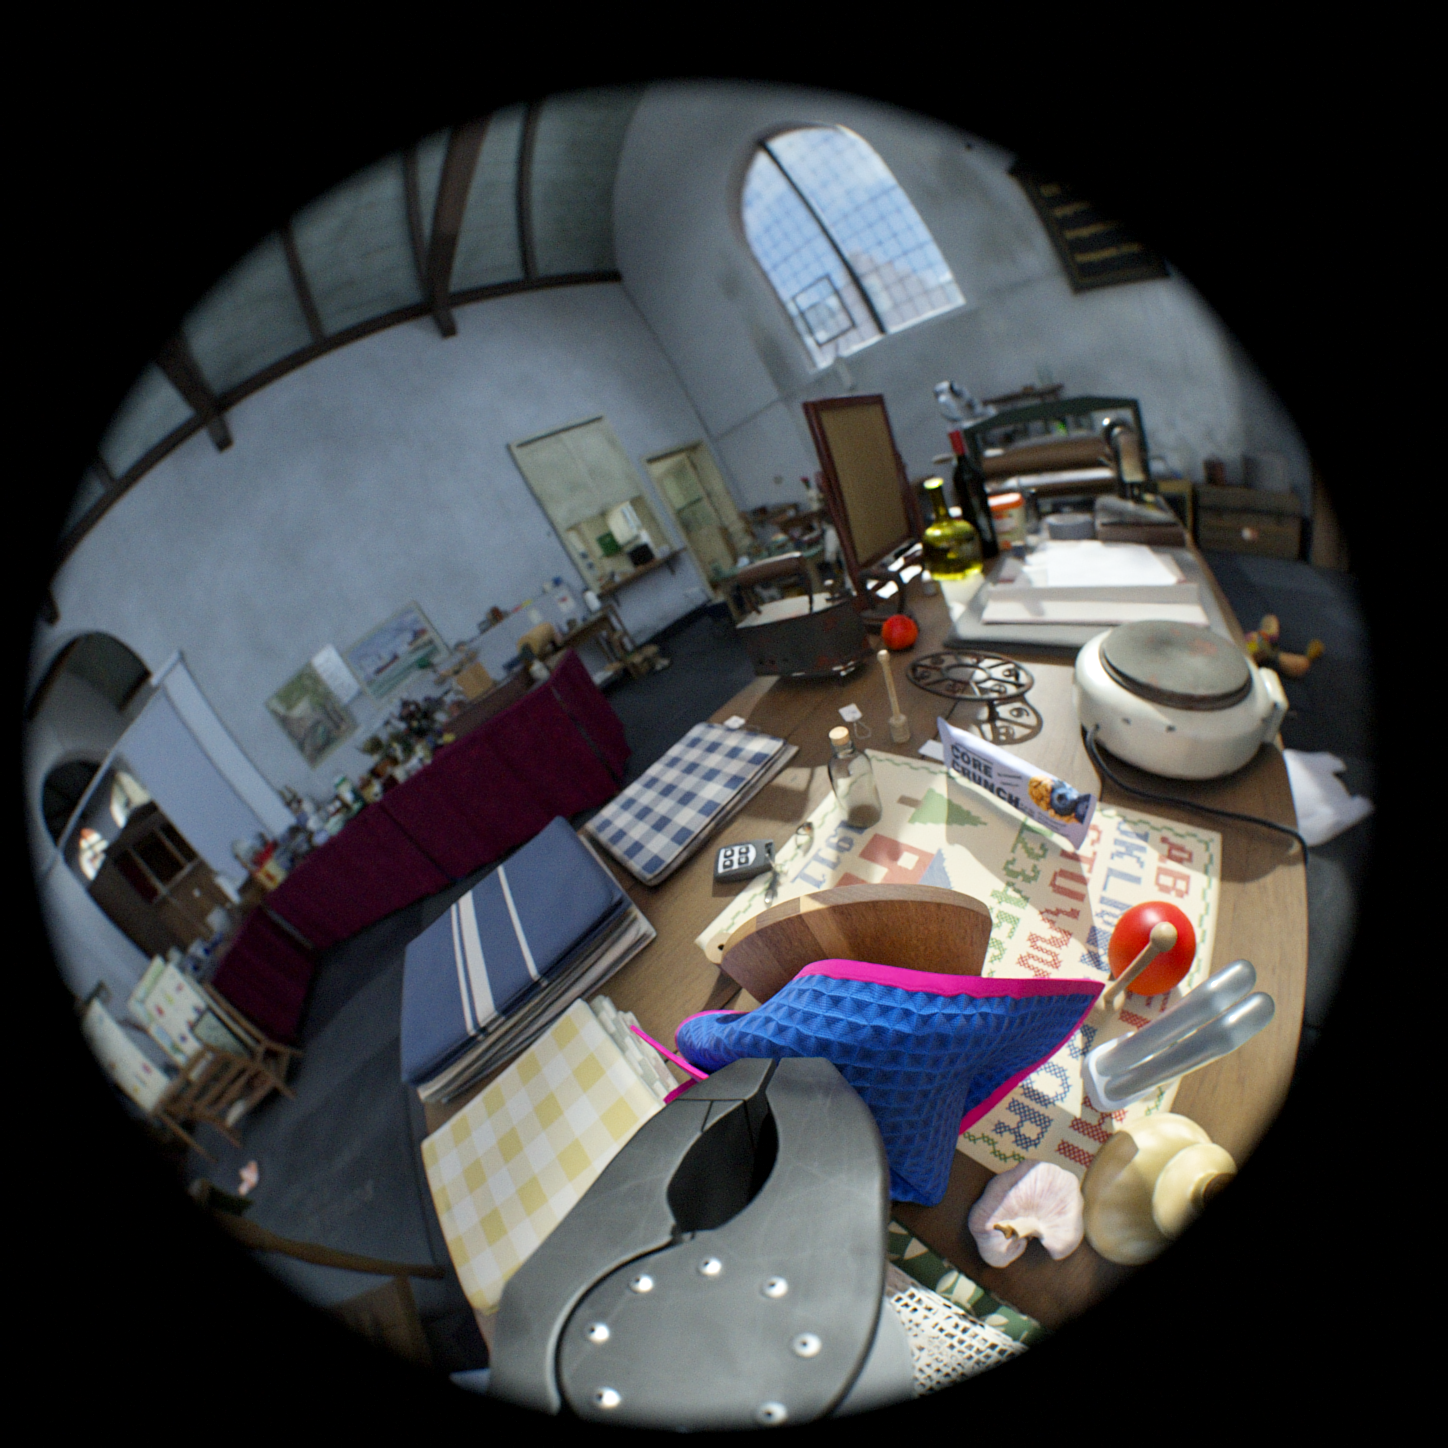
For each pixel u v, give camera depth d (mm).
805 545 2613
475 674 2112
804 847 362
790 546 2857
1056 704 328
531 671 1873
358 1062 1228
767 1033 128
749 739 523
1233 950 94
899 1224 99
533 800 2007
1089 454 690
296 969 1935
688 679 3234
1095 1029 129
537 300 2676
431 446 2728
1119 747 227
